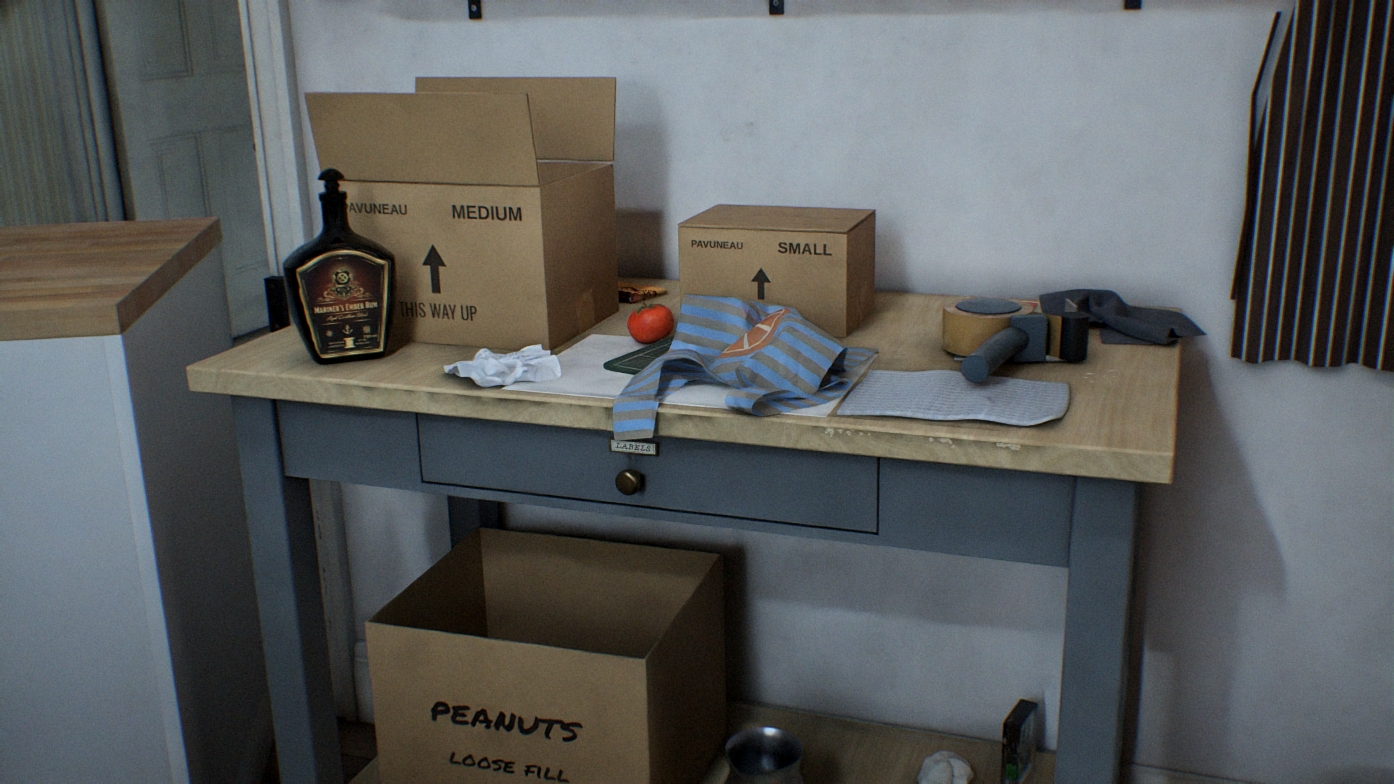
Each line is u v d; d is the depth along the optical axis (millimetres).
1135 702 1972
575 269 1686
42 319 1616
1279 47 1665
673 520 1495
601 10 1949
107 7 4468
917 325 1719
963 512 1376
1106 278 1815
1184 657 1928
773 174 1931
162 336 1827
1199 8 1683
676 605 2028
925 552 2018
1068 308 1587
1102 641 1354
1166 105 1728
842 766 1975
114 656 1752
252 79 2163
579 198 1681
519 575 2099
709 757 1986
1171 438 1283
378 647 1799
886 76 1837
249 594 2284
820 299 1666
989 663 2034
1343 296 1695
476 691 1769
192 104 4870
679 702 1823
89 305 1621
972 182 1839
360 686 2449
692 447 1461
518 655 1732
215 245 2194
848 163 1890
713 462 1458
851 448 1350
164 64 4740
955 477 1368
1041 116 1784
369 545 2375
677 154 1972
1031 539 1360
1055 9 1740
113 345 1637
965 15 1780
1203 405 1819
